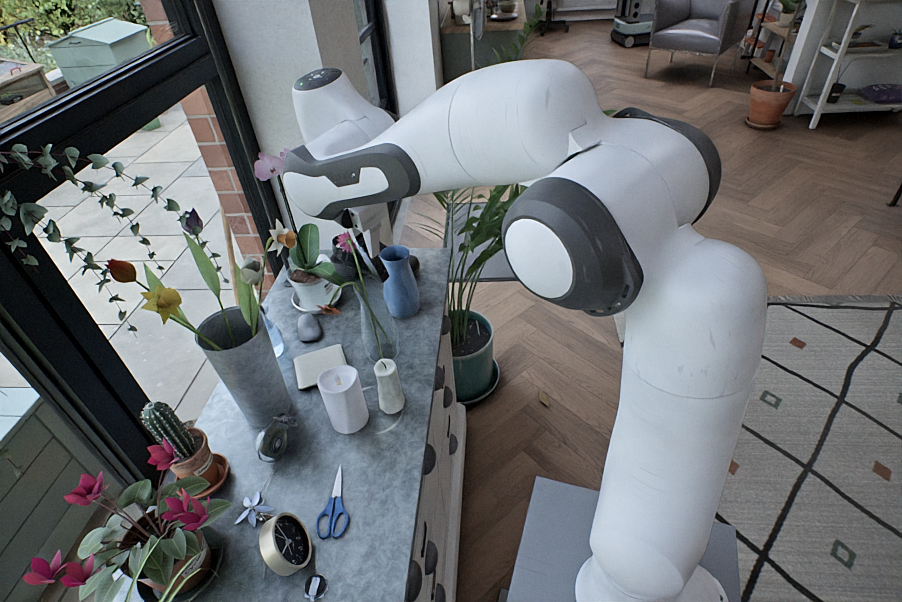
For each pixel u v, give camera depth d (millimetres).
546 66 411
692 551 481
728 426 440
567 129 413
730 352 388
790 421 1993
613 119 443
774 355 2259
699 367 398
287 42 1247
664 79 5226
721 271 376
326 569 820
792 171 3550
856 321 2386
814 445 1906
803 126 4113
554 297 400
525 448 1986
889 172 3449
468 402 2120
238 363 919
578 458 1936
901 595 1508
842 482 1788
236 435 1037
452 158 488
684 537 475
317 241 1316
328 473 955
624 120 443
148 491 782
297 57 1268
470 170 485
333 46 1362
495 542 1713
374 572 811
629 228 371
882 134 3904
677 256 393
